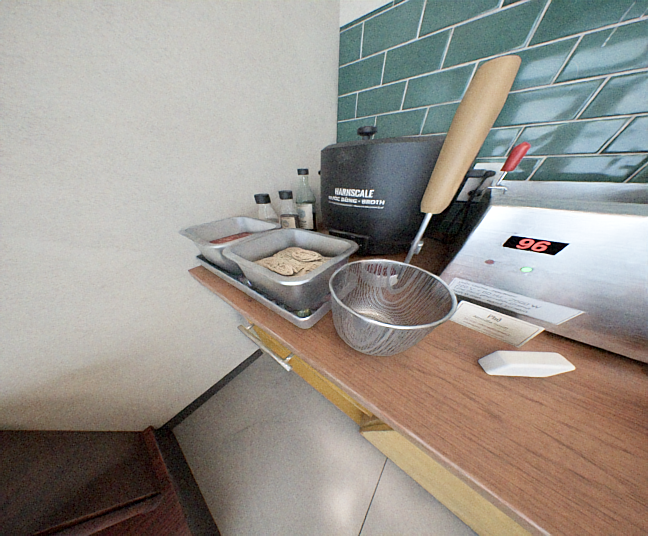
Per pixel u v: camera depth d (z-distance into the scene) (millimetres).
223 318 651
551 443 153
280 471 610
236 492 573
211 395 805
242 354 852
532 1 319
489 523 299
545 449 150
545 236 185
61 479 353
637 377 198
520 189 415
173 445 647
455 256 251
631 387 189
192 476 598
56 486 339
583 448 150
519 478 137
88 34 235
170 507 469
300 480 592
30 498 304
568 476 137
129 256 371
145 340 476
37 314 313
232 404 785
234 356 811
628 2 278
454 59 404
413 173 288
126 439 534
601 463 143
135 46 265
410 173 288
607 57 311
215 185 430
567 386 191
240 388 840
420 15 395
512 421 167
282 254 332
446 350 230
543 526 119
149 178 340
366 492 567
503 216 195
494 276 237
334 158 329
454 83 425
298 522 522
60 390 388
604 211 160
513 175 460
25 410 360
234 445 669
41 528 288
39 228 275
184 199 397
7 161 234
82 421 451
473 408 176
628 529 117
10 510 279
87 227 310
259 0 341
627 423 164
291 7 382
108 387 460
